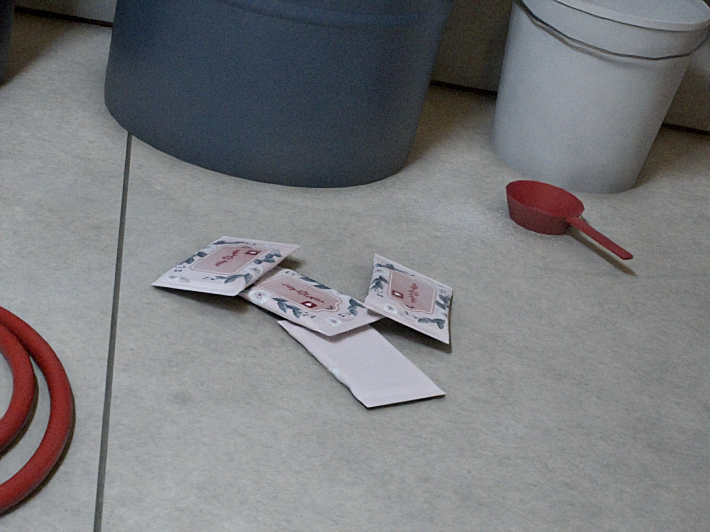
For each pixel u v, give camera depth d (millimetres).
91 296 1505
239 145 1814
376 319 1548
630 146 2022
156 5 1799
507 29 2245
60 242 1590
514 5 2026
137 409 1347
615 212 2003
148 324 1482
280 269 1623
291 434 1366
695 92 2318
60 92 1948
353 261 1703
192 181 1796
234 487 1276
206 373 1426
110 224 1652
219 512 1241
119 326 1466
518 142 2041
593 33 1926
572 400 1534
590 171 2023
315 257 1691
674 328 1733
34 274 1518
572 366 1598
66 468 1247
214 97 1796
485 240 1832
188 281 1543
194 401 1379
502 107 2064
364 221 1804
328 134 1825
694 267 1901
